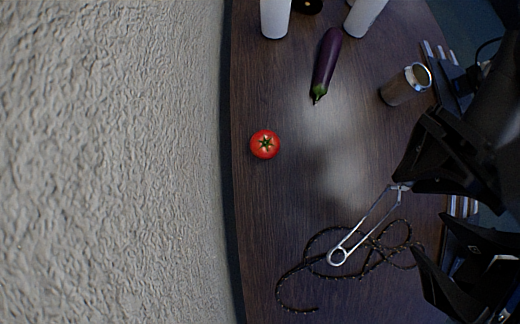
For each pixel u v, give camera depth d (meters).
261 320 0.363
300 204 0.377
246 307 0.365
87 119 0.098
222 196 0.515
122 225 0.132
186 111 0.290
